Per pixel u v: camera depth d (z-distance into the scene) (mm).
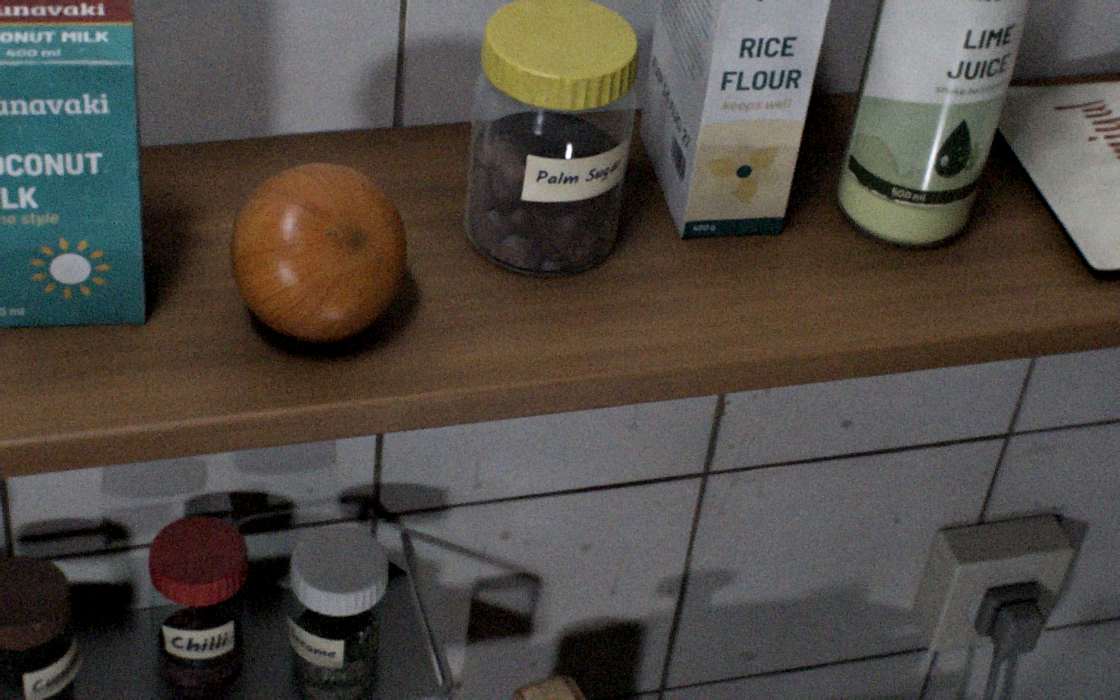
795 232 941
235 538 1066
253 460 1097
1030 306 917
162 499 1098
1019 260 942
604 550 1226
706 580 1271
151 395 816
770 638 1329
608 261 911
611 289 896
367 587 1050
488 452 1142
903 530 1292
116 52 767
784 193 922
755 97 883
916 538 1301
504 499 1173
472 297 882
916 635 1372
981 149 911
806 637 1339
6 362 822
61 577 1034
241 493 1111
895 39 878
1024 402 1241
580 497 1188
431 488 1149
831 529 1271
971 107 887
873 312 902
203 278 874
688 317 887
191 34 913
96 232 812
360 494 1137
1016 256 944
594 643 1282
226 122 949
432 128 976
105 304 837
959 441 1251
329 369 838
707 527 1237
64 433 795
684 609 1284
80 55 763
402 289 882
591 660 1293
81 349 832
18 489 1064
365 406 826
